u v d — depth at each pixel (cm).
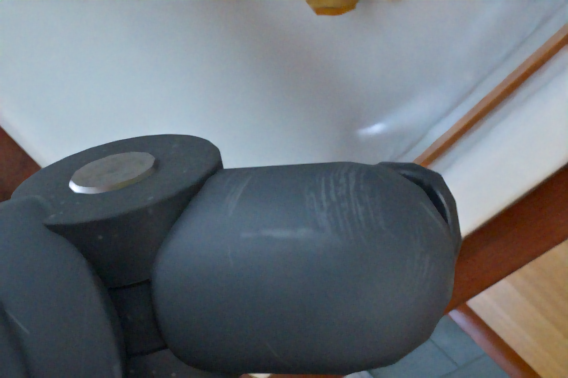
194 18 82.0
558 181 46.5
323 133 81.2
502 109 48.8
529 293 198.7
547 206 47.8
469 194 49.1
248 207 9.1
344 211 8.8
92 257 9.2
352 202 8.8
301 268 8.7
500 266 52.2
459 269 54.4
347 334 8.7
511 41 65.4
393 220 8.8
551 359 205.8
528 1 65.3
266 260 8.8
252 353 9.1
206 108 79.1
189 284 9.0
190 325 9.1
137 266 9.2
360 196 8.9
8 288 8.8
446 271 9.1
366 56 78.5
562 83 42.3
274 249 8.8
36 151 74.5
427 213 9.1
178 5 82.0
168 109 78.1
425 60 74.8
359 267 8.6
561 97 42.5
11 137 78.1
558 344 201.9
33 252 9.0
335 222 8.8
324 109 81.8
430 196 9.8
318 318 8.7
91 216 9.1
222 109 79.5
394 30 75.2
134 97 77.6
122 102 77.1
